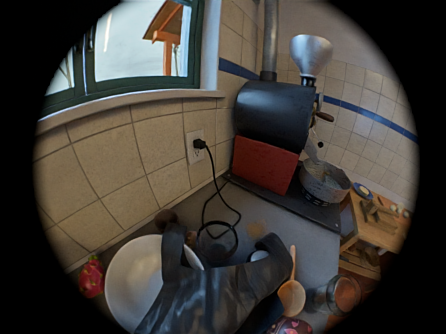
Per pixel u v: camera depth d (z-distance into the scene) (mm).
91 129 150
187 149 383
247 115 420
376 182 535
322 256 247
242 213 418
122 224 265
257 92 376
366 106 450
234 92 473
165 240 218
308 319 105
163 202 384
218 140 514
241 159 531
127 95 173
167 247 209
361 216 400
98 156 179
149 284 176
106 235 221
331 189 322
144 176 299
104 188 206
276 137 409
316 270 214
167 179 371
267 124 392
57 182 102
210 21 258
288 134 364
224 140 548
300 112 305
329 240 289
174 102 292
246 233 348
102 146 181
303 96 295
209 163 522
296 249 286
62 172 111
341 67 454
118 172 231
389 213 284
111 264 135
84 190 161
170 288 153
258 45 455
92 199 181
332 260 225
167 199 396
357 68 376
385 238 235
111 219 233
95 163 176
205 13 245
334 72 507
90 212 178
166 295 133
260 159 471
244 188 538
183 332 69
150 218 353
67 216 123
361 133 546
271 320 105
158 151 312
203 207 427
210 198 466
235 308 108
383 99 332
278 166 432
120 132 208
